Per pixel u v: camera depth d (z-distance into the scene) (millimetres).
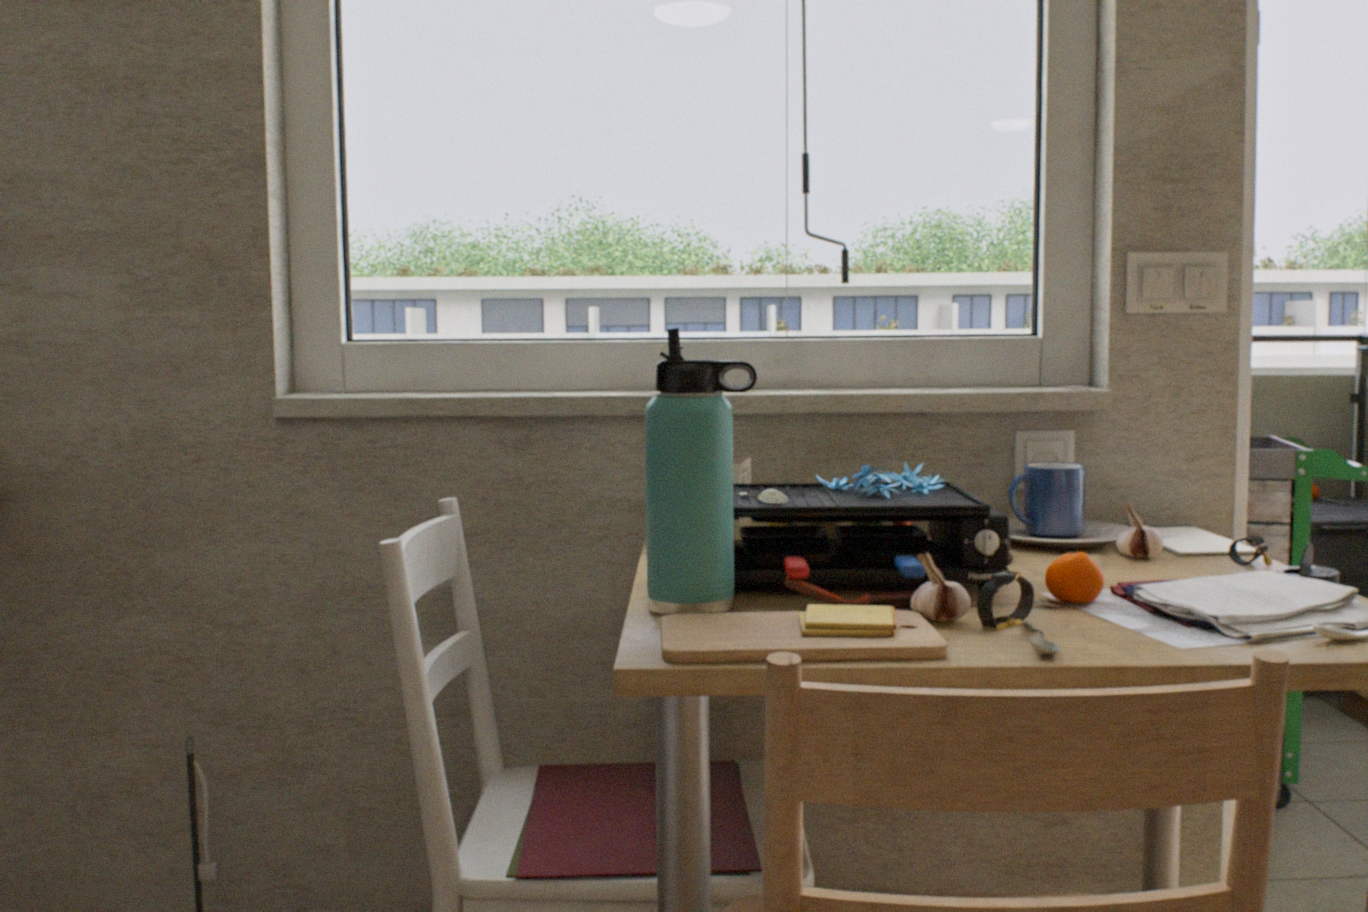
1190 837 1948
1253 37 1913
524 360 1954
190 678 1918
